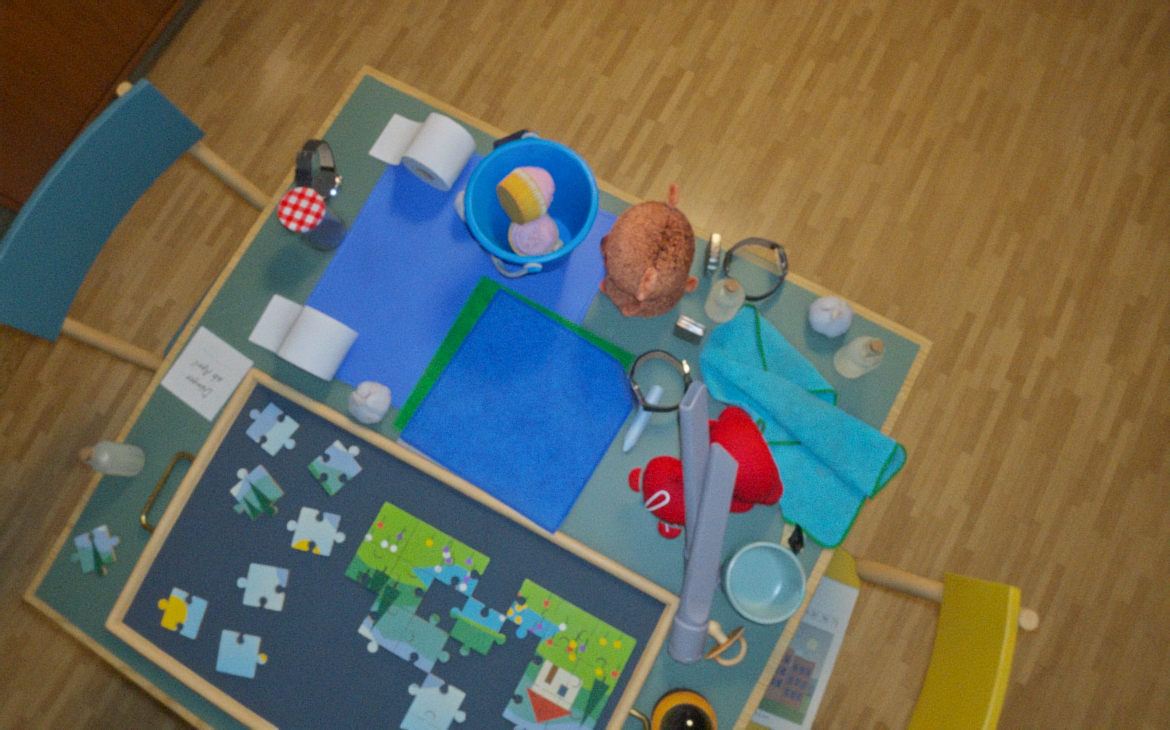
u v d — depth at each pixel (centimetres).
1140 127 168.0
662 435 86.6
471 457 86.6
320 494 86.7
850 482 83.3
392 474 86.8
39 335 96.6
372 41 183.4
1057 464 152.2
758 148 171.5
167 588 85.2
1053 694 142.2
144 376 167.3
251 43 185.4
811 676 103.9
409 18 184.3
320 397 89.9
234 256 94.7
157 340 169.1
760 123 172.9
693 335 84.6
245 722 80.3
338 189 95.3
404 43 182.7
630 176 171.7
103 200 98.5
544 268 87.4
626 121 174.8
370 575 84.0
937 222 165.3
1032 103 170.7
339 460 87.1
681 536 84.0
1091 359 156.6
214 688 82.3
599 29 180.6
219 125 180.6
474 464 86.4
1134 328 157.5
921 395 157.1
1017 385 156.4
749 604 81.0
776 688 103.8
